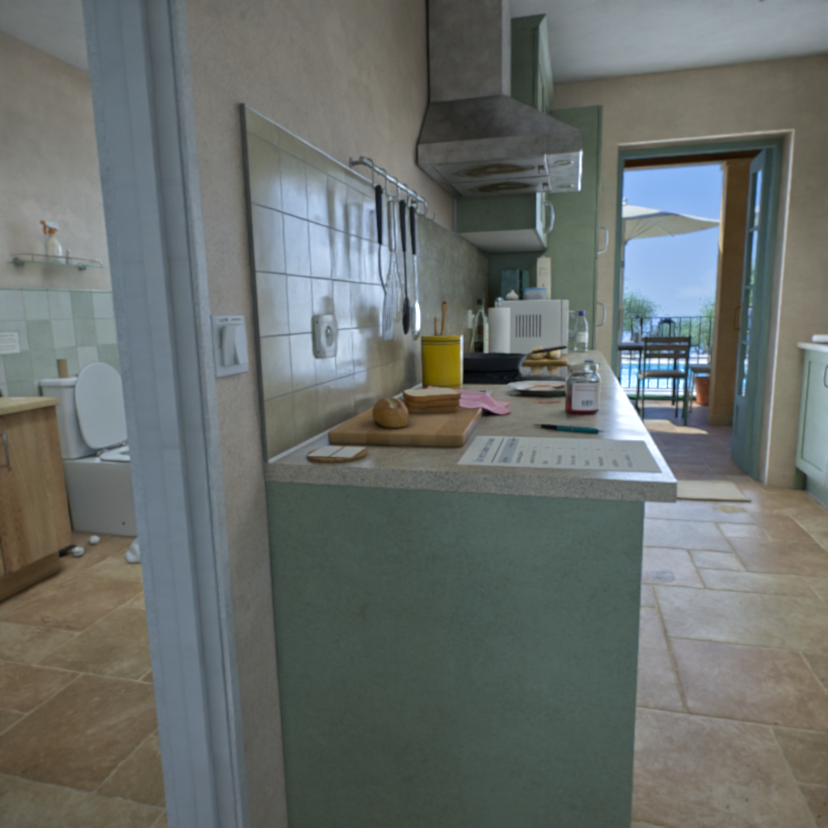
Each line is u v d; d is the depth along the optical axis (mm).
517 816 955
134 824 1370
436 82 1933
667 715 1695
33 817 1395
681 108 3543
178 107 738
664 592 2420
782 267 3567
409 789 996
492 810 964
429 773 981
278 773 1037
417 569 925
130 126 753
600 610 865
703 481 3882
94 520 3202
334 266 1206
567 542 860
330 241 1183
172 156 745
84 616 2325
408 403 1255
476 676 931
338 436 1080
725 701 1749
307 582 977
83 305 3358
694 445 4921
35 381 3069
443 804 985
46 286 3134
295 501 958
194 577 838
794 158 3446
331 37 1192
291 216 1019
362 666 978
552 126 1733
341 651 983
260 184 916
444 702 952
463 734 954
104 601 2444
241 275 888
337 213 1215
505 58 1953
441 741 966
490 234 2493
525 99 2273
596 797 916
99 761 1566
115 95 751
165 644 878
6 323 2905
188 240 765
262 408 944
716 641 2061
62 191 3219
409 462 943
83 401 3075
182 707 890
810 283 3531
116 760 1568
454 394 1259
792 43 3179
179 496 814
